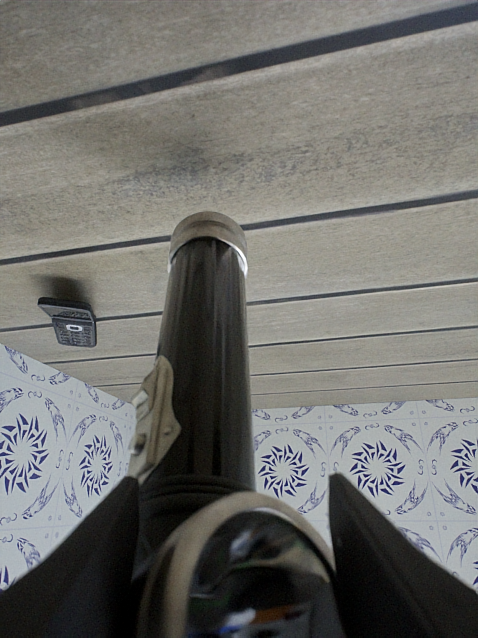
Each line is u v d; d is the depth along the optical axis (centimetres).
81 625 5.7
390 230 28.0
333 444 73.3
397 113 19.6
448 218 26.8
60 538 53.3
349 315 40.4
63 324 40.0
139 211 26.0
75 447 58.1
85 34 16.3
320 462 72.6
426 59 17.2
